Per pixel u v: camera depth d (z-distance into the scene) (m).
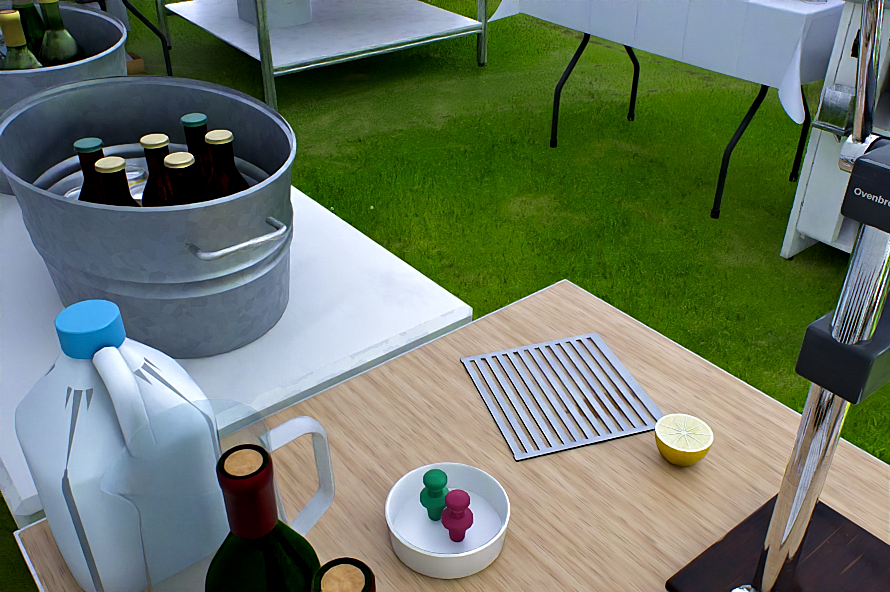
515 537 0.820
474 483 0.855
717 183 2.954
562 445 0.925
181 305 1.003
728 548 0.790
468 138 3.639
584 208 3.070
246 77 4.316
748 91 4.133
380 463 0.906
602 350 1.071
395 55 4.615
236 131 1.250
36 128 1.207
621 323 1.127
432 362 1.055
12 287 1.203
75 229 0.961
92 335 0.674
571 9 3.142
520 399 0.995
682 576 0.763
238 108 1.229
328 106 3.966
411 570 0.788
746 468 0.900
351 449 0.924
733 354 2.334
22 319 1.136
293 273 1.236
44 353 1.072
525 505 0.855
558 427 0.949
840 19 2.342
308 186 3.237
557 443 0.927
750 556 0.782
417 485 0.854
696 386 1.016
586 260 2.765
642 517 0.842
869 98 0.524
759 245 2.848
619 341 1.093
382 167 3.385
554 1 3.196
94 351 0.682
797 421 0.963
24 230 1.346
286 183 1.037
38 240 1.052
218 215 0.942
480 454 0.917
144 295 0.991
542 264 2.744
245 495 0.496
